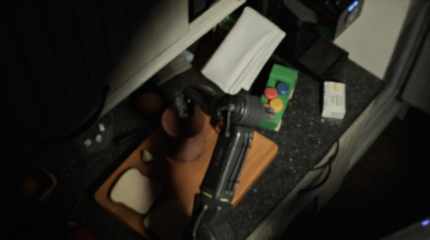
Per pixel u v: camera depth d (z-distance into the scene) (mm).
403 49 2390
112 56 1034
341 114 1694
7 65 834
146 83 1766
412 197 2588
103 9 937
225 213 1278
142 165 1568
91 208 1532
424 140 2762
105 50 1007
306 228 2497
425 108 2558
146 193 1507
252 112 1233
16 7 781
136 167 1564
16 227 1492
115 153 1628
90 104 1068
